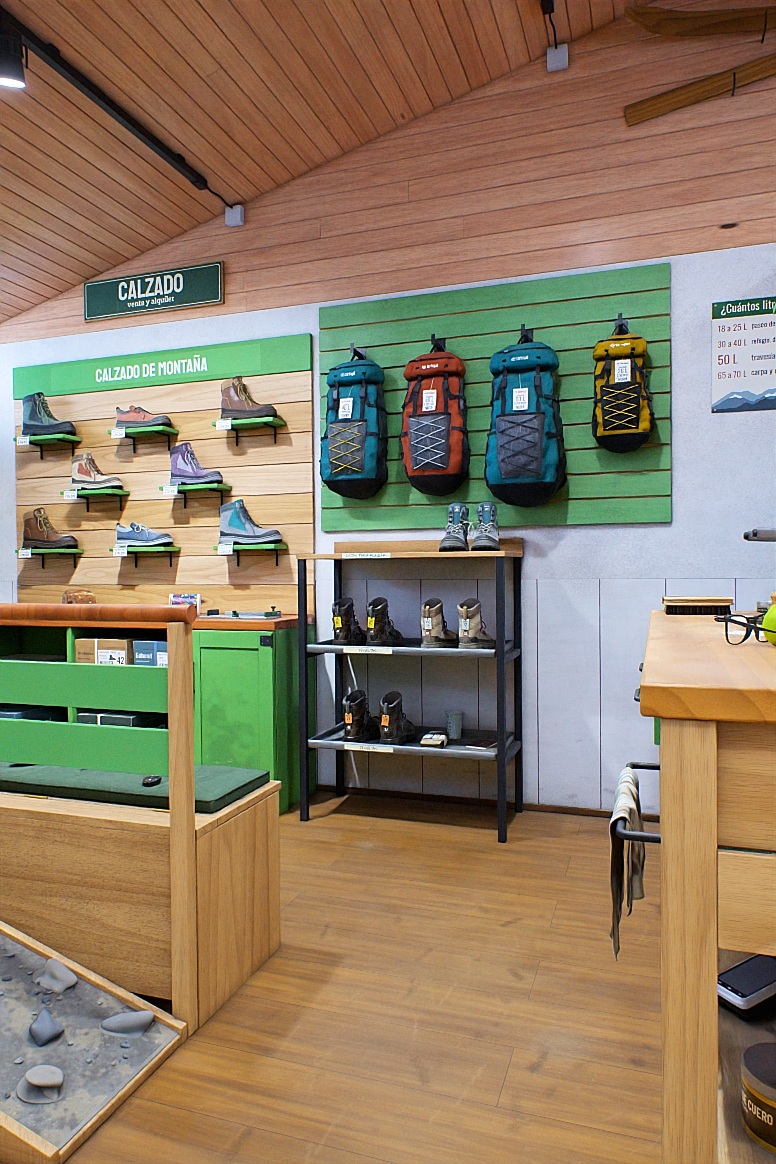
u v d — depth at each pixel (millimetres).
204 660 3239
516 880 2497
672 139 2993
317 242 3485
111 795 1902
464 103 3256
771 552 2905
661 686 882
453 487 3192
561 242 3136
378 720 3282
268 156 3315
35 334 4010
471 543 3251
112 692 1741
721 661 1074
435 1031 1691
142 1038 1613
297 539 3518
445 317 3278
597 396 2978
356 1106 1458
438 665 3334
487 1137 1376
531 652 3203
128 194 3320
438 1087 1509
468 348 3248
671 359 3008
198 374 3665
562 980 1893
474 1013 1757
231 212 3580
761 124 2892
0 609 1826
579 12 2959
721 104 2935
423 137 3317
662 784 893
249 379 3584
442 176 3292
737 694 856
